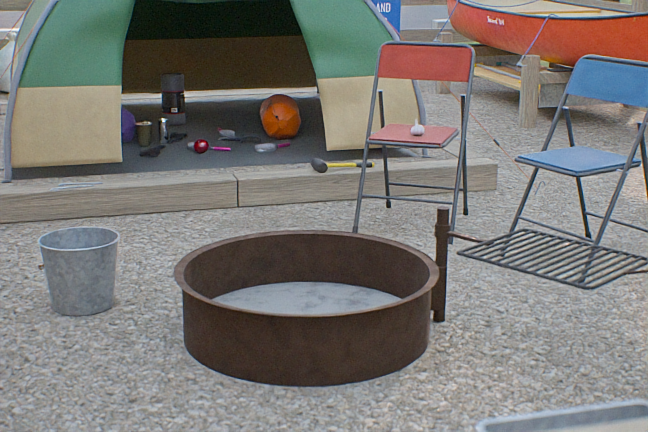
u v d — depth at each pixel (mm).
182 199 4795
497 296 3730
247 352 3001
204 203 4830
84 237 3687
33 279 3887
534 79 6739
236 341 3009
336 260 3715
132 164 5155
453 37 9576
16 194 4581
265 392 2957
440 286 3434
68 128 4847
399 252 3552
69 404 2878
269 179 4885
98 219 4680
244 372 3024
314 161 4998
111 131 4908
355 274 3703
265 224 4613
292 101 5887
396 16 8530
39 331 3392
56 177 4895
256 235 3670
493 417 2812
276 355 2973
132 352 3229
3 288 3790
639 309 3609
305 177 4932
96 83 4895
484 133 6653
